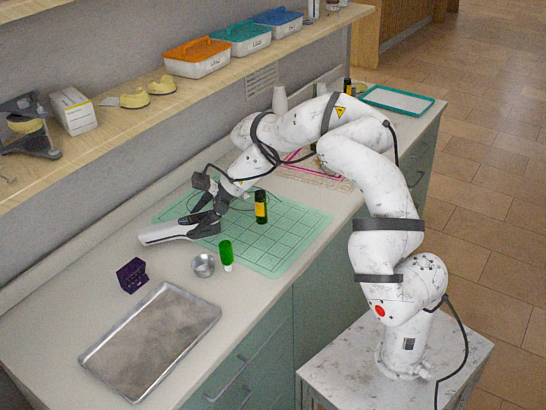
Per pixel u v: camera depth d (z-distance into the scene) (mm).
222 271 1177
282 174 1513
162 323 1043
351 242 845
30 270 1104
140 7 1155
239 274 1167
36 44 955
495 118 3785
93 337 1016
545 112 3890
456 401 1247
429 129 1893
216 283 1144
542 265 2399
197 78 1184
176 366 956
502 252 2493
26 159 898
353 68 4709
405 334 950
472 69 4698
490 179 3060
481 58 4981
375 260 812
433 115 1843
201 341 1007
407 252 851
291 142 1010
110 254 1236
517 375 1881
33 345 996
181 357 959
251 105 1720
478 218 2734
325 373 1054
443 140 3488
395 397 997
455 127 3656
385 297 828
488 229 2651
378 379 1036
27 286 1106
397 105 1908
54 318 1060
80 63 1069
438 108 1895
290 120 969
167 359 965
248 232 1291
